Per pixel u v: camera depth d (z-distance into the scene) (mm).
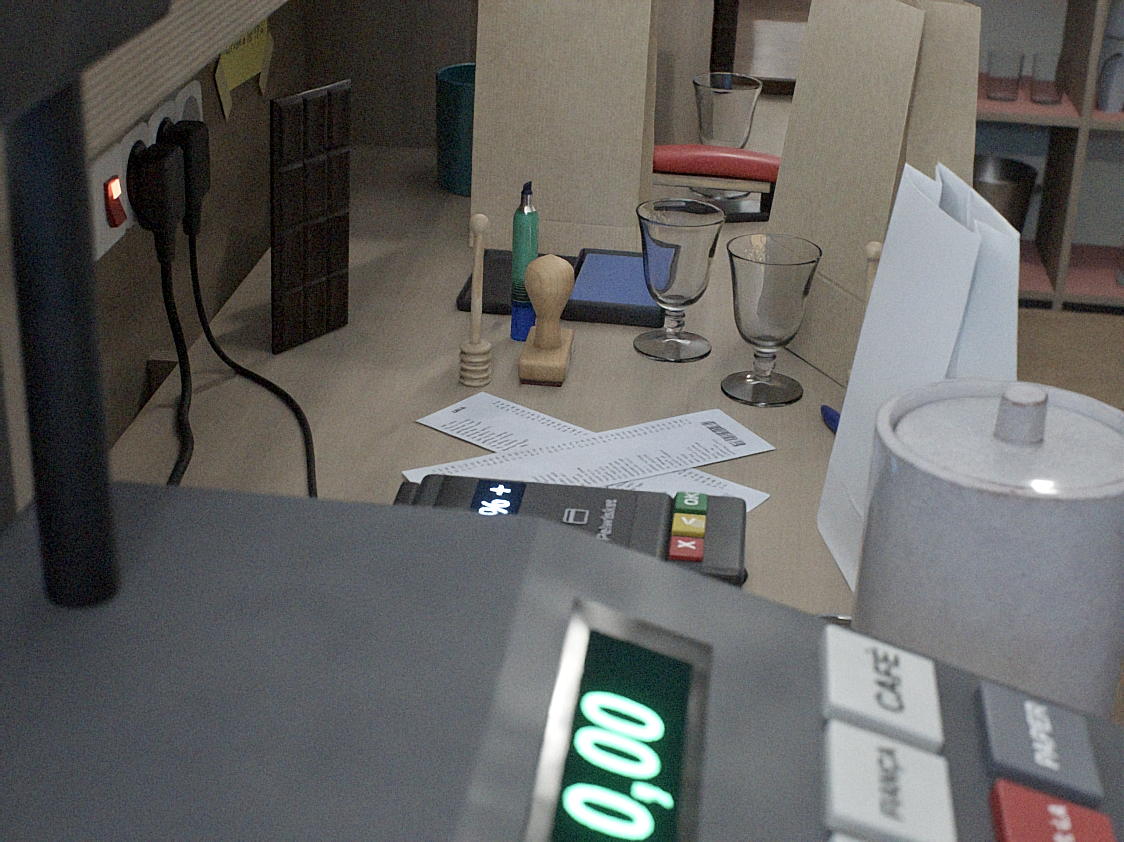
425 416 1091
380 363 1163
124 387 1176
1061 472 724
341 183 1169
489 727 464
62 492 492
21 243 463
